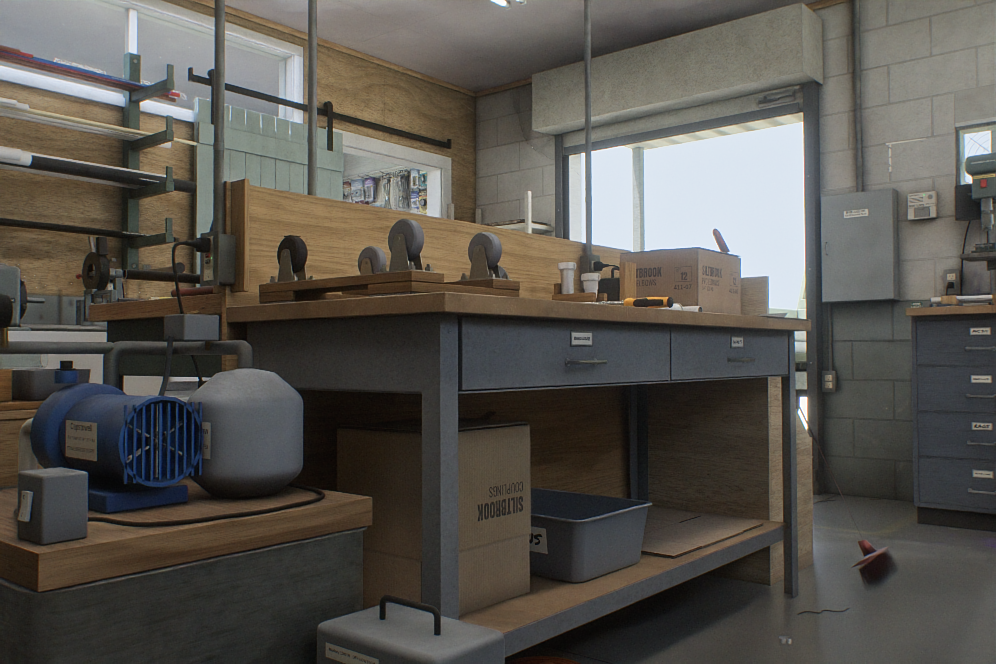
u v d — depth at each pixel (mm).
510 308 1560
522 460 1909
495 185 6165
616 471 3003
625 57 5139
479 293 1652
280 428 1474
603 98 5233
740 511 2851
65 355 2554
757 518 2814
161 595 1198
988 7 4175
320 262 2037
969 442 3617
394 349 1550
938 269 4295
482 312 1501
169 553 1208
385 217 2198
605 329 1871
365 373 1598
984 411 3613
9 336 2481
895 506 4223
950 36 4280
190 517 1313
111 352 1561
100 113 4185
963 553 3223
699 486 2948
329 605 1421
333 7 4754
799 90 4689
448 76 5935
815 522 3829
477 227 2469
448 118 6075
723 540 2432
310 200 2018
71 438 1422
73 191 4079
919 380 3777
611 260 3007
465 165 6201
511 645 1645
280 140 4897
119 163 4252
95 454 1366
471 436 1782
